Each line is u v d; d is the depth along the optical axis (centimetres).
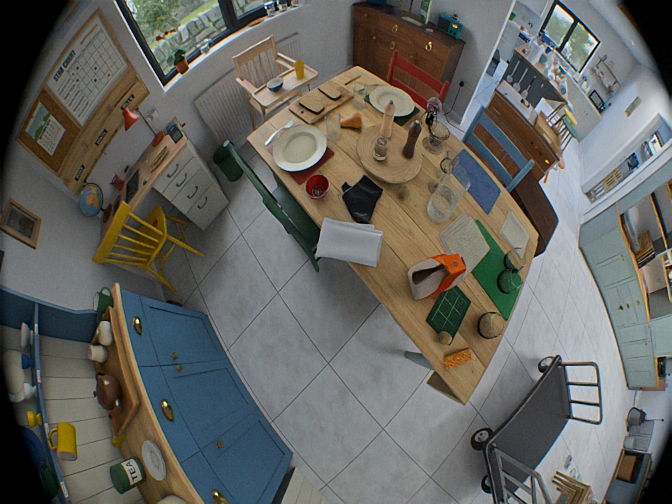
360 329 139.9
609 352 114.3
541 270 149.2
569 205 173.8
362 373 132.1
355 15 152.2
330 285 148.0
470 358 61.7
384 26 143.1
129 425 40.4
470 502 97.7
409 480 109.2
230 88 127.6
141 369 51.9
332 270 150.8
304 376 131.5
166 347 75.8
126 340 50.0
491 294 68.6
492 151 147.2
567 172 192.4
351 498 106.4
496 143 138.5
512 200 80.9
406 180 78.3
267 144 88.0
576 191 183.0
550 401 91.2
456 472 107.9
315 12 130.2
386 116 73.6
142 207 126.3
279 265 152.0
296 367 133.1
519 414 92.3
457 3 98.4
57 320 25.3
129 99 64.7
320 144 84.2
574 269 148.8
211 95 118.5
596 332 125.5
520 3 165.1
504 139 77.6
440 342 61.9
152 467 35.4
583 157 197.5
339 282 148.5
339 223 72.7
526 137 110.3
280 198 114.9
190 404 69.0
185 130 125.3
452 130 192.4
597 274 134.0
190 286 147.6
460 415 121.0
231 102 137.7
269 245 156.3
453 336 65.1
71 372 28.1
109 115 56.9
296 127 87.3
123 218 69.6
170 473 37.9
